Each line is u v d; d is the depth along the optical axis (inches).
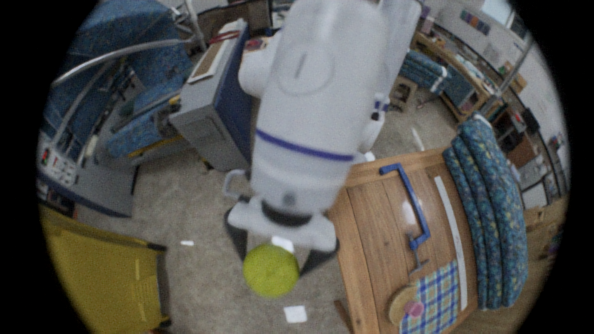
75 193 14.67
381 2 9.70
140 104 38.77
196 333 27.96
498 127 64.48
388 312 11.83
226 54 36.79
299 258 42.42
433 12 76.54
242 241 8.03
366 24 2.97
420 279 13.68
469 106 57.58
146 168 55.25
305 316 34.49
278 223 6.29
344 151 4.66
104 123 30.78
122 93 39.34
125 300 14.64
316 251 7.65
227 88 34.27
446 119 67.93
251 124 63.11
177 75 37.12
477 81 41.01
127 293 16.70
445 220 16.73
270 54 8.82
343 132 4.31
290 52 3.66
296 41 3.48
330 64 3.46
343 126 4.22
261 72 9.06
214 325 30.88
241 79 10.04
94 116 26.56
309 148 4.32
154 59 34.55
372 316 12.38
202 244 43.09
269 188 5.10
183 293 34.69
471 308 9.33
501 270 7.29
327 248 7.02
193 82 30.02
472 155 15.07
